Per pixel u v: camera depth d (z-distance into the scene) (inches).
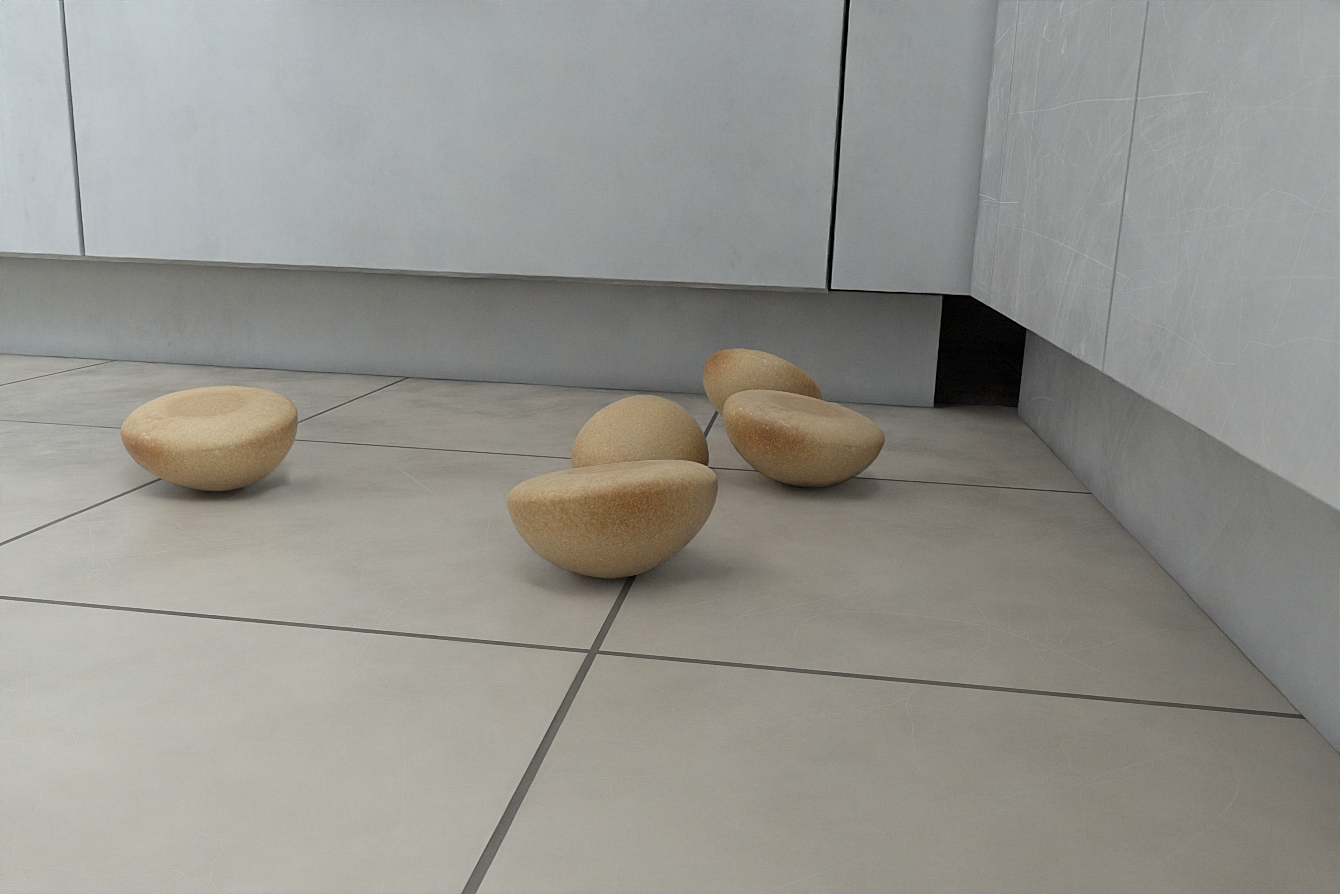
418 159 34.66
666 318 37.30
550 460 27.47
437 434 30.01
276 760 12.58
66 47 35.78
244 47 34.70
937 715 14.27
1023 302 24.31
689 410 34.74
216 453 21.96
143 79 35.42
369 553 19.92
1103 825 11.82
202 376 37.93
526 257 34.83
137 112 35.69
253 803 11.69
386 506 22.94
